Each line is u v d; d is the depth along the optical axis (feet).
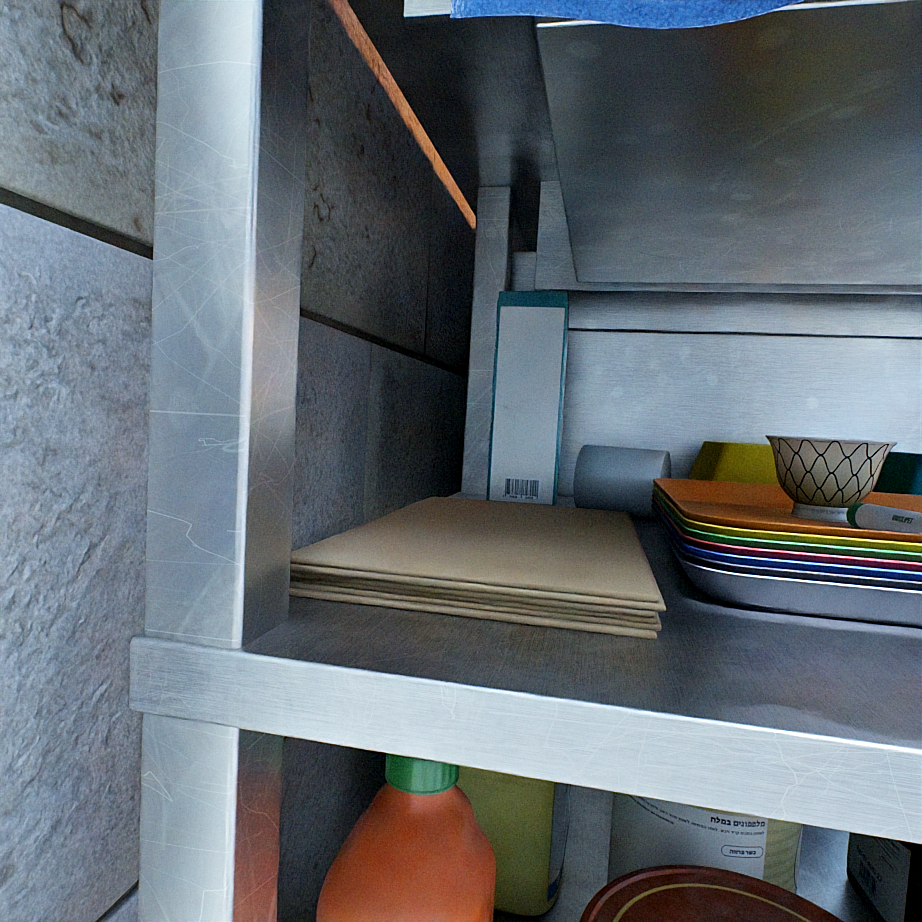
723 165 1.270
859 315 2.407
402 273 2.321
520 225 2.970
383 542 1.153
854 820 0.620
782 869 1.655
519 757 0.688
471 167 2.323
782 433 2.484
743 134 1.135
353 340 1.914
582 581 0.944
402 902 1.044
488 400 2.539
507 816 1.921
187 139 0.743
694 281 2.252
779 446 1.542
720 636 0.913
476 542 1.201
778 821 1.633
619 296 2.586
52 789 0.928
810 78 0.948
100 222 0.952
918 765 0.606
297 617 0.895
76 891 0.986
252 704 0.753
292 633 0.829
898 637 0.955
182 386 0.761
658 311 2.557
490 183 2.468
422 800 1.153
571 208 1.569
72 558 0.935
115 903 1.101
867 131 1.100
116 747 1.050
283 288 0.810
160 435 0.771
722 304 2.506
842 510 1.505
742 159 1.238
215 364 0.750
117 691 1.044
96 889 1.028
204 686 0.765
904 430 2.395
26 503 0.853
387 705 0.717
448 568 0.985
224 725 0.764
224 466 0.755
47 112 0.845
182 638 0.779
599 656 0.807
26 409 0.844
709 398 2.534
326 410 1.760
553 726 0.678
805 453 1.483
